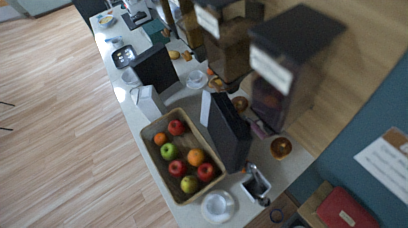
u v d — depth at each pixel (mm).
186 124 956
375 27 350
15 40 3288
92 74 2526
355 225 631
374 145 509
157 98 888
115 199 1501
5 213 1460
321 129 668
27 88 2422
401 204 530
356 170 635
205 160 834
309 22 394
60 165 1701
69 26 3467
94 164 1706
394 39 330
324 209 678
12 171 1681
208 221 664
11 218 1434
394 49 338
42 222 1400
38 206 1475
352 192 720
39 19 3797
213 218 674
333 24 387
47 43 3137
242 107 980
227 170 680
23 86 2453
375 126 483
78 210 1445
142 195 1525
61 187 1567
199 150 797
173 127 874
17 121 2065
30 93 2356
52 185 1581
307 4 459
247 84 991
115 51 1349
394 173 491
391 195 546
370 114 480
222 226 662
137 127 958
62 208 1457
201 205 703
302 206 784
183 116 956
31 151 1807
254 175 694
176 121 893
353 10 371
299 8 432
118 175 1638
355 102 484
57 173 1651
